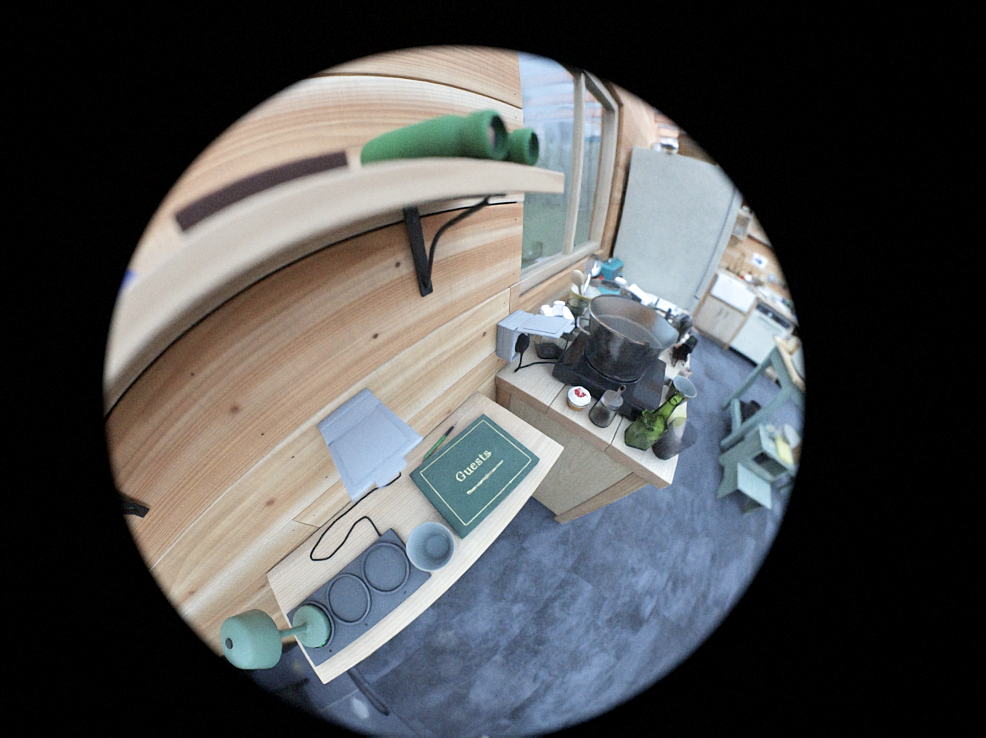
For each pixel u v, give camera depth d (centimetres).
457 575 35.3
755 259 109.7
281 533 34.9
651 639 53.7
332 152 8.1
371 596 32.1
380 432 26.3
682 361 62.7
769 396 121.7
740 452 83.8
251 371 20.6
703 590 58.8
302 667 59.2
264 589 36.8
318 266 20.8
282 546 36.5
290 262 19.3
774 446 59.2
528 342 58.8
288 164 6.9
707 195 44.3
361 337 30.3
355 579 34.3
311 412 29.9
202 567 21.1
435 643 75.5
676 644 45.4
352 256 23.0
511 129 23.8
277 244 6.7
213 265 5.1
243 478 24.6
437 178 9.6
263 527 30.7
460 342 48.3
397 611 31.2
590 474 63.6
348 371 31.6
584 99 29.2
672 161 45.9
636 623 63.0
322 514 42.2
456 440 52.8
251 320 18.1
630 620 65.2
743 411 103.4
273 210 5.7
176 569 16.3
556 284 70.6
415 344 39.0
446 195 10.7
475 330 50.0
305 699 44.5
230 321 16.4
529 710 44.6
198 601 20.7
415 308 34.7
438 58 10.1
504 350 59.3
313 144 12.1
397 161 13.3
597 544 97.4
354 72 8.1
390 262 27.1
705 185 41.8
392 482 48.7
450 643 75.1
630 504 107.1
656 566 79.5
